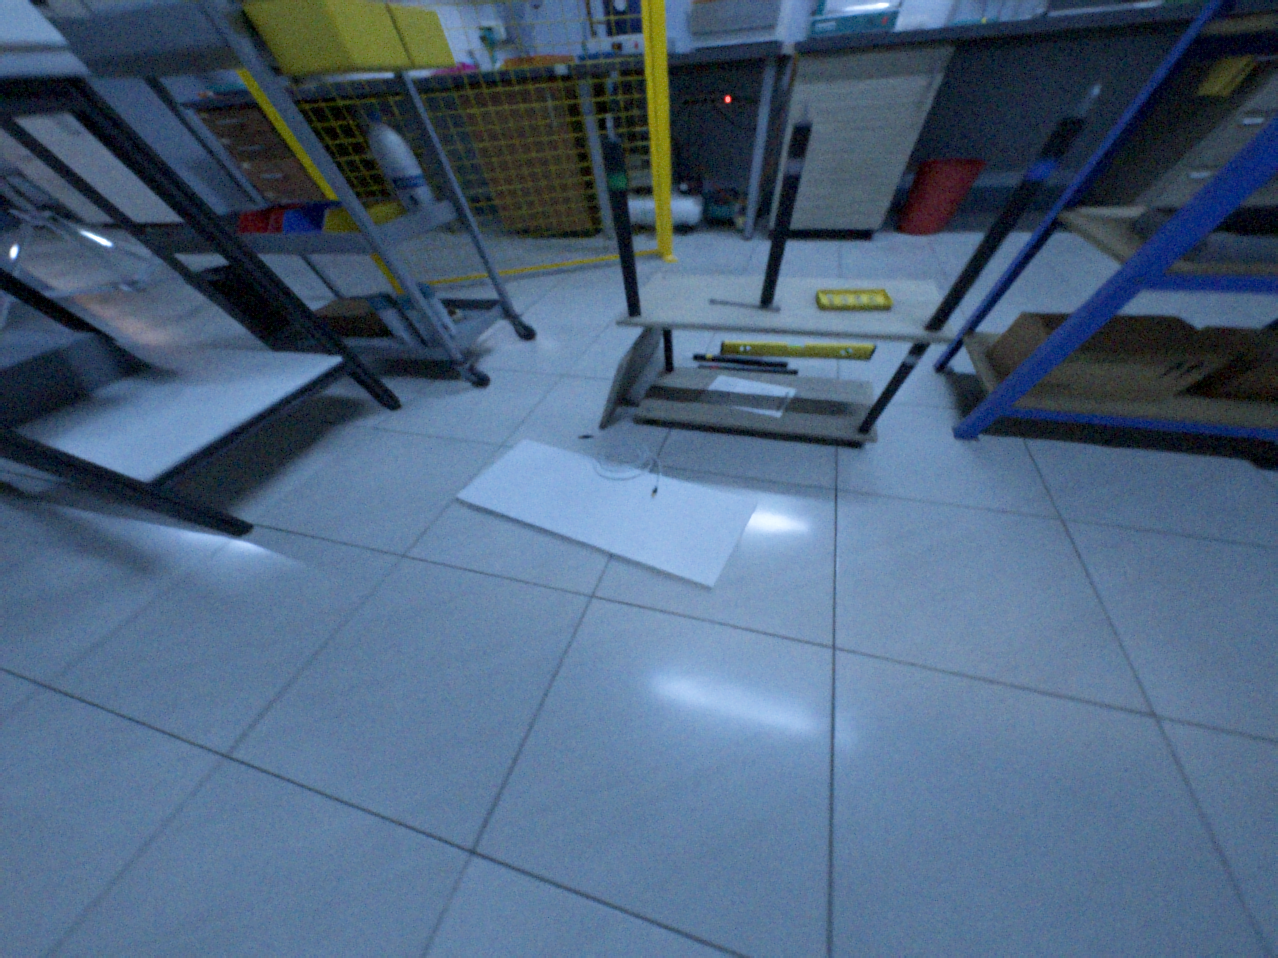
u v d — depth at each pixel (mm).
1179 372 716
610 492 835
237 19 554
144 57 597
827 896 424
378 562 767
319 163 692
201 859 476
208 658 652
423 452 996
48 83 515
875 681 568
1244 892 409
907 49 1364
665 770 510
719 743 527
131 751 563
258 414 812
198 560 797
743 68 1832
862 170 1684
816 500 809
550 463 911
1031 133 1860
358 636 663
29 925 446
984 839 448
